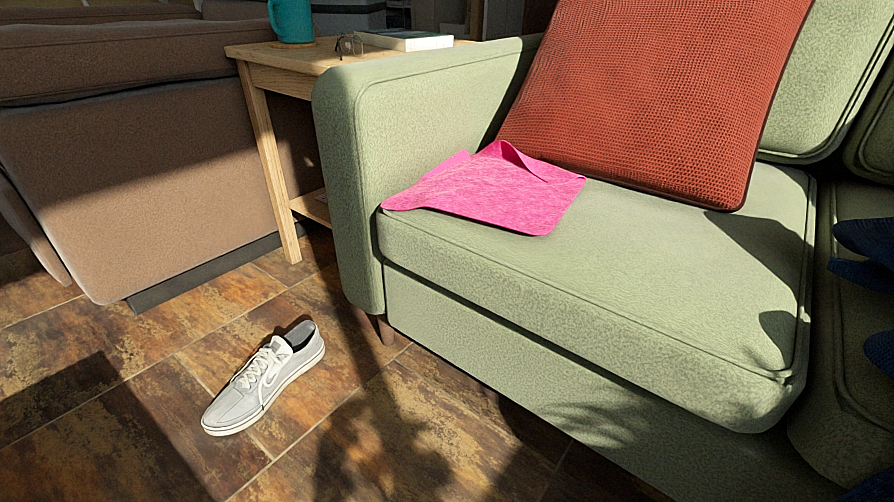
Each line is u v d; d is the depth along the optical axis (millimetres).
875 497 343
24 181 751
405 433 764
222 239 1082
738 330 402
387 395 833
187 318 1011
